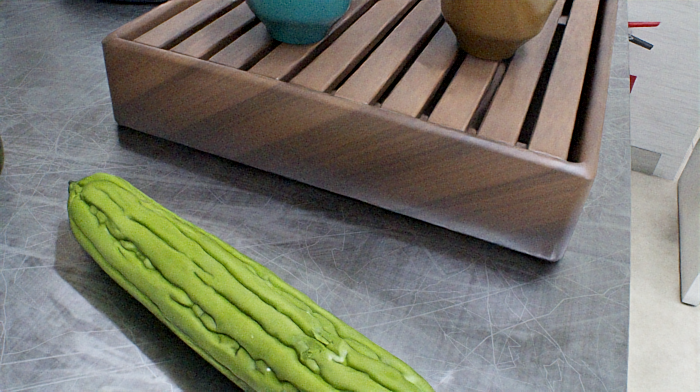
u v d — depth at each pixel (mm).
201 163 307
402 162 269
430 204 276
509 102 284
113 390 205
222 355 193
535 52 330
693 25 1574
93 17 431
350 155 277
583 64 324
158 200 282
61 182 287
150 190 287
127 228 220
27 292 234
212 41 308
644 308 1424
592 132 263
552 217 255
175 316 205
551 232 260
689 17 1566
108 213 225
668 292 1472
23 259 247
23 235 257
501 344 234
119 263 219
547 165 243
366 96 277
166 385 208
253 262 213
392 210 287
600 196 313
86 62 379
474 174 258
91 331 223
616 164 337
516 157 247
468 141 252
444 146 256
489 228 271
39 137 313
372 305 244
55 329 222
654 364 1297
